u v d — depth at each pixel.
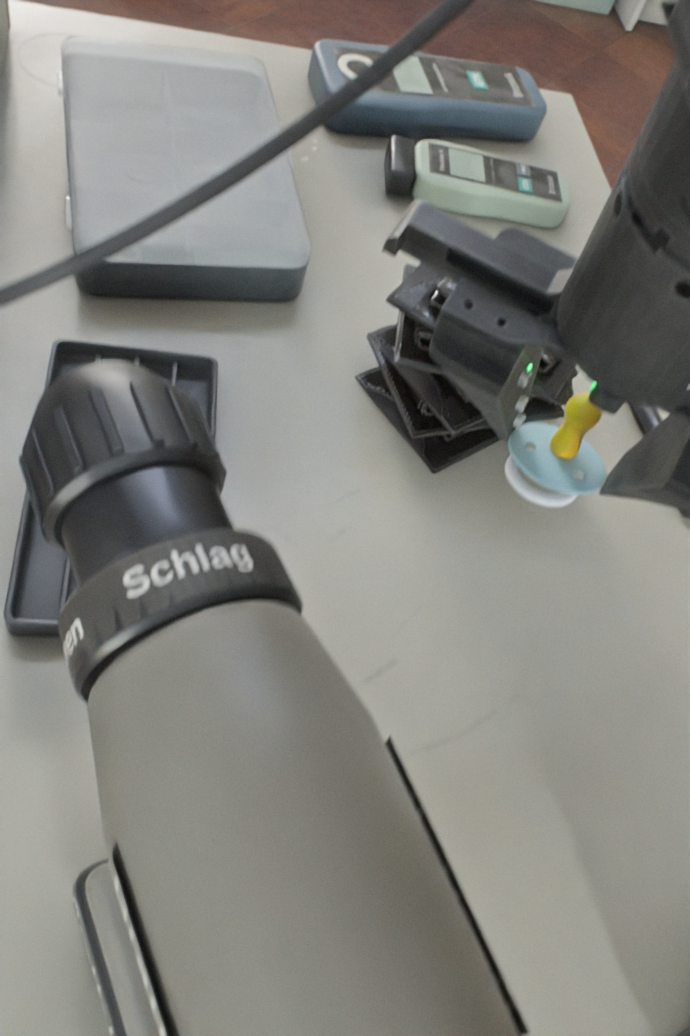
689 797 0.424
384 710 0.410
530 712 0.428
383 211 0.611
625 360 0.242
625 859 0.399
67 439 0.192
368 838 0.151
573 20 2.570
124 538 0.185
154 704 0.160
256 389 0.496
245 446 0.473
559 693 0.437
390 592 0.445
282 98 0.654
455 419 0.467
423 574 0.456
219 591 0.173
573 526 0.498
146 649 0.167
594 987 0.366
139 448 0.192
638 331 0.230
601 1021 0.359
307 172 0.614
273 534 0.447
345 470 0.480
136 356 0.476
